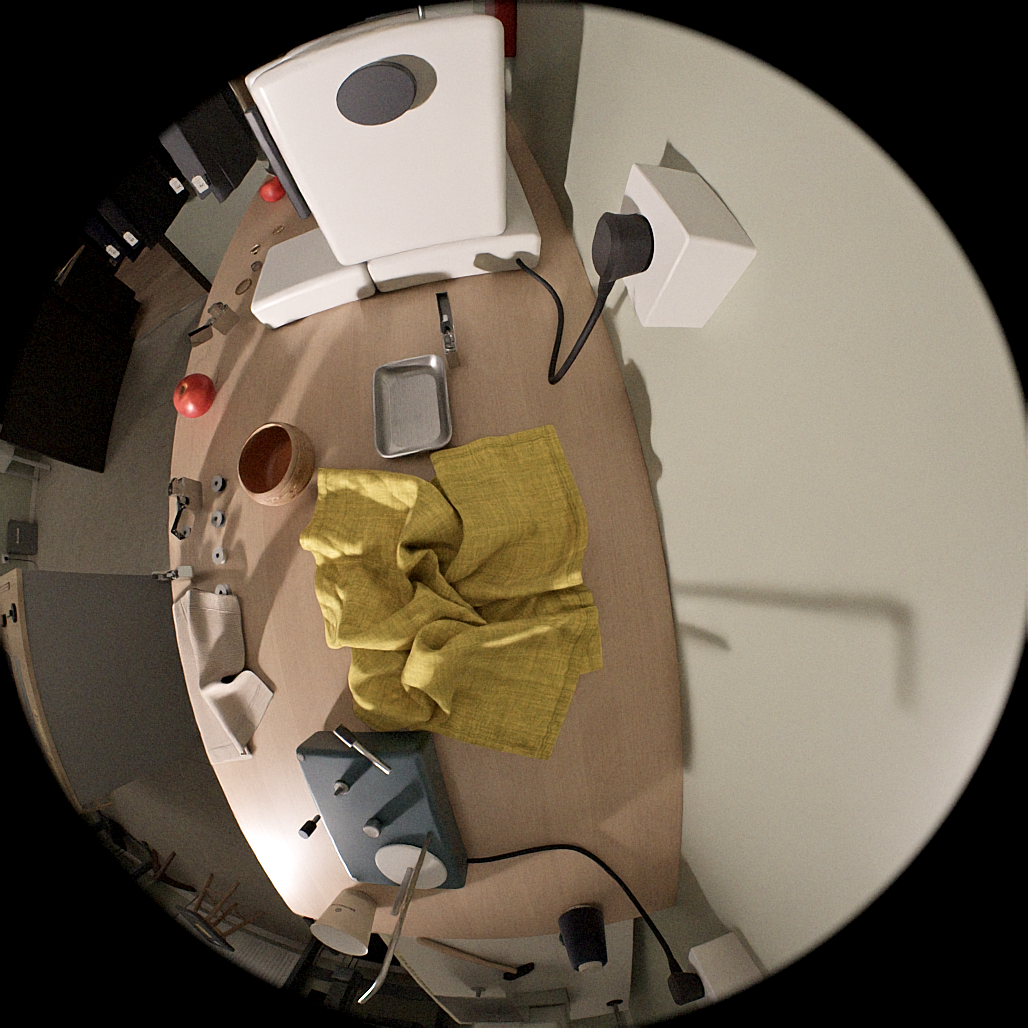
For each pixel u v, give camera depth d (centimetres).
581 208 33.1
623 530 34.7
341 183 20.4
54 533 124.1
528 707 32.3
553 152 34.0
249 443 31.0
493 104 15.4
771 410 15.8
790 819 13.1
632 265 17.2
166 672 101.9
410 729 30.9
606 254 16.8
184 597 33.3
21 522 101.4
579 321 37.7
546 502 34.9
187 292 145.6
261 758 31.1
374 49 7.5
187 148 31.8
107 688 65.6
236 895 93.7
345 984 50.5
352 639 26.7
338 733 25.5
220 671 31.2
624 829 30.3
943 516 6.3
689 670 30.4
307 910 26.9
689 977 10.3
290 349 37.6
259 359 37.5
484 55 10.1
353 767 26.4
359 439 35.9
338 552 33.1
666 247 14.4
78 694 49.8
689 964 12.4
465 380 36.7
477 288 38.4
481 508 31.2
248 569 34.1
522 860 29.8
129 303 135.3
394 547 33.0
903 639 8.2
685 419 25.8
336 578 32.6
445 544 32.0
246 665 32.7
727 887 17.5
